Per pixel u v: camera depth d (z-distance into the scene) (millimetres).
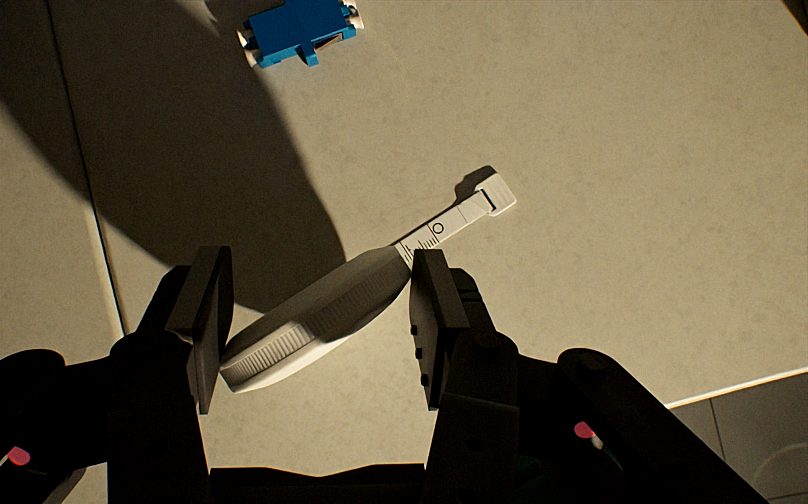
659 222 182
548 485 786
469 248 180
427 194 180
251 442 178
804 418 947
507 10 182
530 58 182
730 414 944
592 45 182
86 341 177
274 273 179
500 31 182
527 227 181
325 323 126
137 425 82
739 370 181
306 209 180
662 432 94
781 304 182
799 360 182
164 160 179
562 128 182
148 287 178
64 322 177
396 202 180
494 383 102
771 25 184
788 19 184
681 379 181
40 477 100
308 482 84
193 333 113
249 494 80
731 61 183
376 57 181
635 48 183
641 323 181
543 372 114
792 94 183
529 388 109
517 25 182
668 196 182
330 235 179
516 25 182
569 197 181
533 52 182
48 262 178
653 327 181
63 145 178
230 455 177
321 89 180
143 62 180
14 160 178
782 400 947
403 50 181
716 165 182
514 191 181
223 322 139
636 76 183
